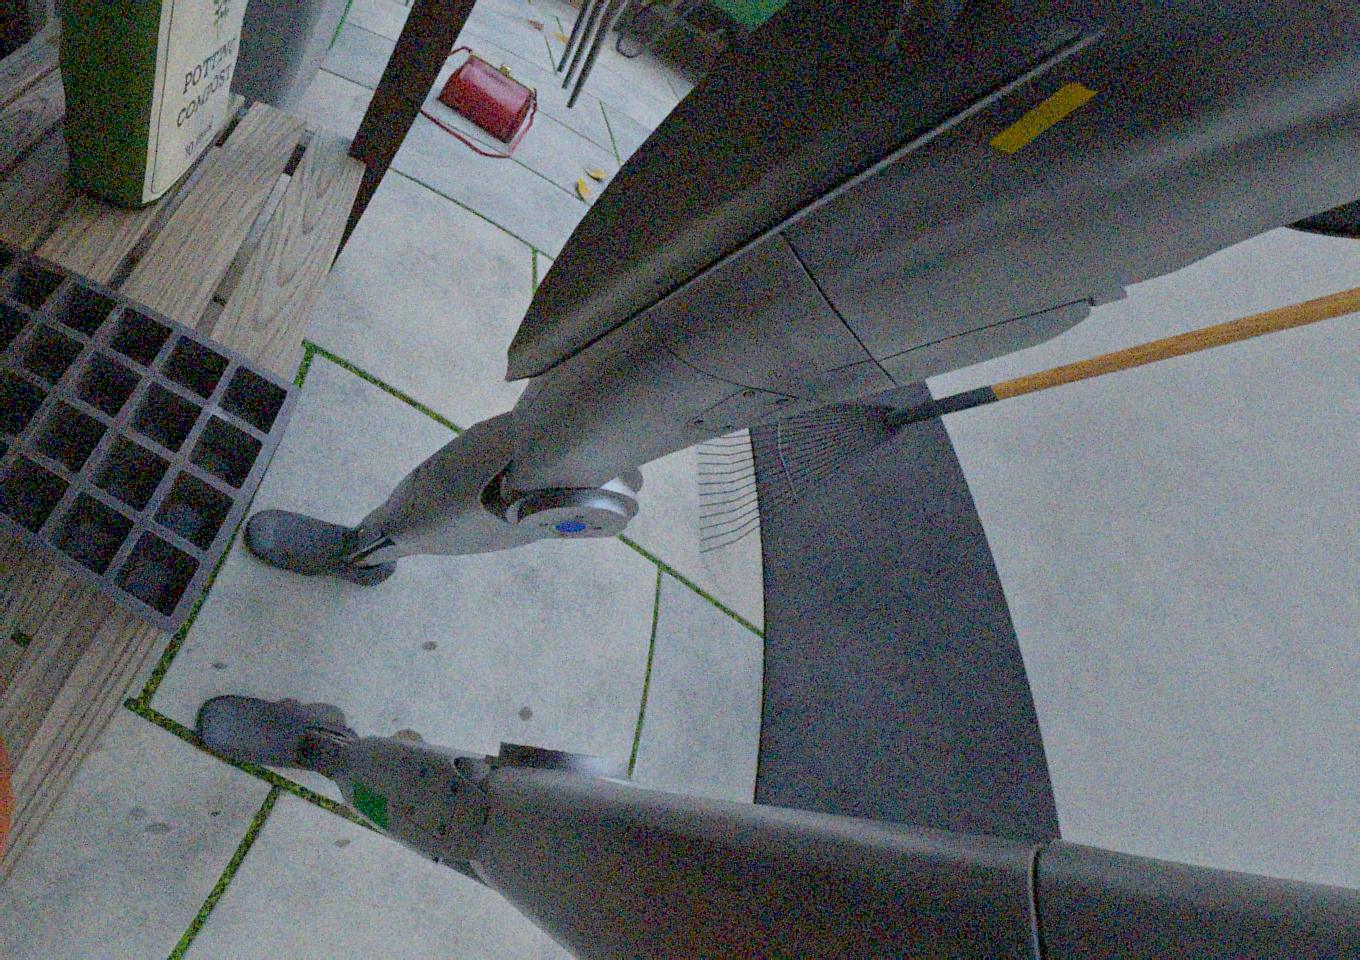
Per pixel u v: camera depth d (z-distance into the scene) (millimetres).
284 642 548
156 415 416
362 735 497
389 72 442
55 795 315
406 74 432
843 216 64
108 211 522
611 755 439
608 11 124
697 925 62
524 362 148
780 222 53
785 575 463
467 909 394
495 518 291
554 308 137
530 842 132
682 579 522
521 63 1159
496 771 192
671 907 70
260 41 705
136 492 399
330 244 499
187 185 843
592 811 111
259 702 509
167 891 444
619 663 486
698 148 78
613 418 165
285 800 476
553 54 1229
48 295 458
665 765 419
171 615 315
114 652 354
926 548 281
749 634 466
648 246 98
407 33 393
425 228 803
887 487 345
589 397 173
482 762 231
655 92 1196
